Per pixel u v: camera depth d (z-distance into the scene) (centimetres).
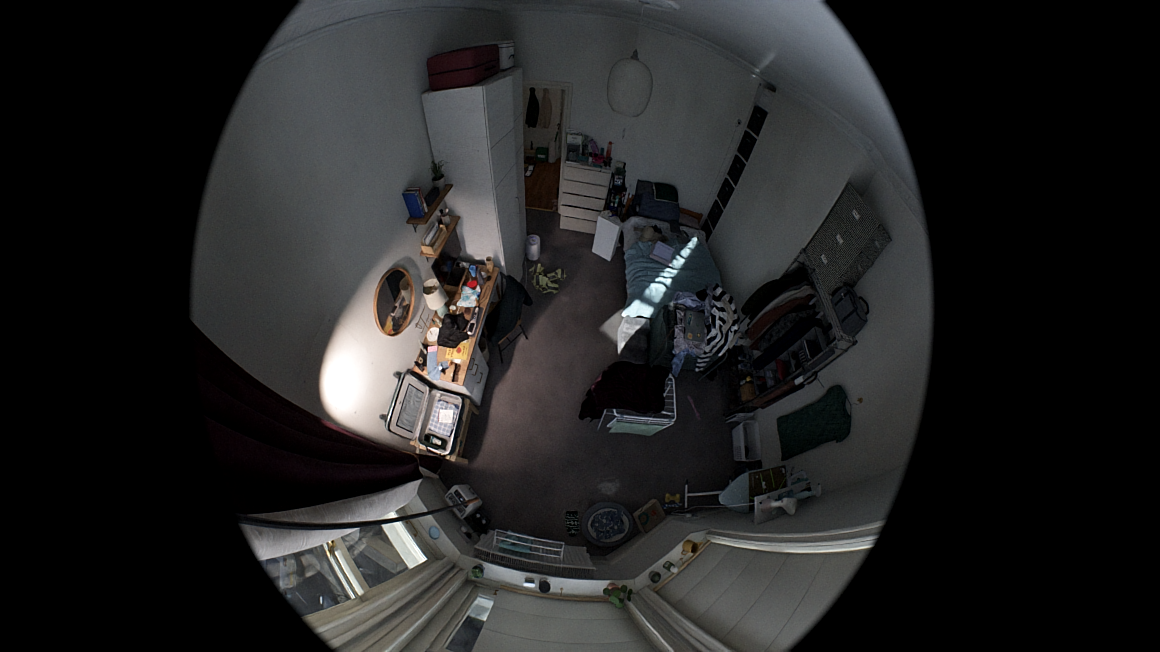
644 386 191.2
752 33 67.0
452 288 225.6
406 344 180.1
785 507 81.9
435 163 167.0
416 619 41.7
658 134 295.1
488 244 242.9
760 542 70.2
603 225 338.0
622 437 242.6
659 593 90.7
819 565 27.8
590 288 345.4
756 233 237.6
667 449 235.8
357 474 42.1
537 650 48.0
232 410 12.8
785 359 183.2
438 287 188.2
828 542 31.0
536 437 237.9
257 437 18.3
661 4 93.0
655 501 195.0
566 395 264.2
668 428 248.5
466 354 200.3
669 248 298.8
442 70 117.1
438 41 121.5
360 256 116.5
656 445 238.3
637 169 344.9
